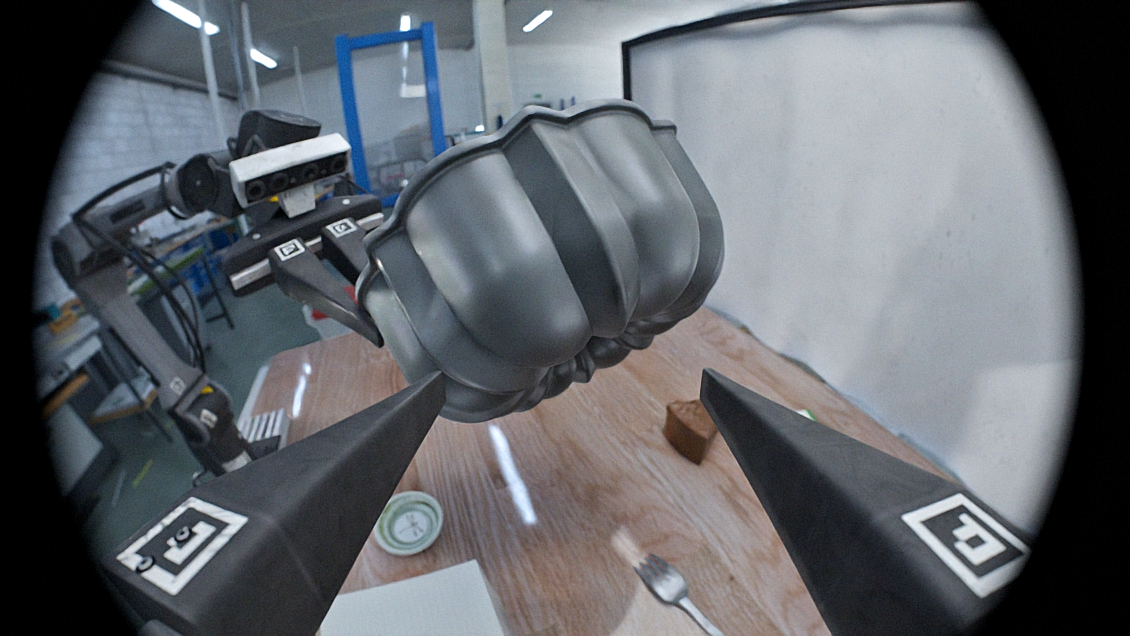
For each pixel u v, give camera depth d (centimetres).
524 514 43.3
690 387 62.6
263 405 61.9
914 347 41.1
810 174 51.5
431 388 12.3
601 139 15.5
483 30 486.7
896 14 27.2
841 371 55.6
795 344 65.5
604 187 15.2
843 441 6.5
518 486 47.3
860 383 52.8
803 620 25.9
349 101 150.9
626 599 32.4
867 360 50.6
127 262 299.2
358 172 170.7
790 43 44.5
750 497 41.7
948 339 35.3
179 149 422.9
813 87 44.4
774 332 69.0
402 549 37.0
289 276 20.1
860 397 53.4
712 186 74.9
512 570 36.4
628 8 600.3
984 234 27.4
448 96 910.4
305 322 279.9
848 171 45.6
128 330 27.6
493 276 14.0
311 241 23.7
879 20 29.9
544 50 940.2
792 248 59.9
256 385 68.3
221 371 216.8
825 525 5.2
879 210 42.1
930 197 34.0
